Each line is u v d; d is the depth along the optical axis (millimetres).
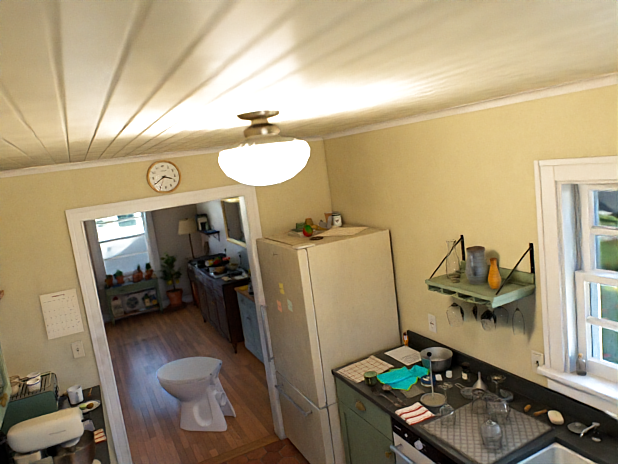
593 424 2038
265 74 903
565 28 835
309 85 1115
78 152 2256
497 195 2409
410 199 3041
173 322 7485
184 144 2728
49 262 3101
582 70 1554
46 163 2780
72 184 3124
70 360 3202
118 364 6049
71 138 1587
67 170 3105
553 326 2231
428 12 618
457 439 2170
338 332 3136
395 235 3259
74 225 3136
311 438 3340
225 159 1491
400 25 667
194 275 7148
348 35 685
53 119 1113
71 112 1047
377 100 1672
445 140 2666
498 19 705
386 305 3292
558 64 1319
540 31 833
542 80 1720
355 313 3184
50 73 675
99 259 7853
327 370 3122
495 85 1682
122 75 750
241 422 4298
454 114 2563
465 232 2658
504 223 2402
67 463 2122
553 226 2135
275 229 3789
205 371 4187
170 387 4123
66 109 998
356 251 3148
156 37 570
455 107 2507
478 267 2370
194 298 7981
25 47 540
